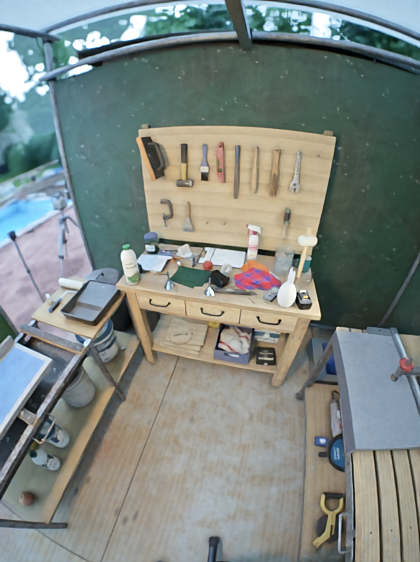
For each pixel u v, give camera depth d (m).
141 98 1.228
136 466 1.205
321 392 1.428
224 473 1.191
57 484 0.879
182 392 1.673
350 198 1.331
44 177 8.097
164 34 1.067
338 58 0.849
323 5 0.646
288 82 1.014
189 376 1.790
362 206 1.335
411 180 1.123
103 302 1.322
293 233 1.453
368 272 1.602
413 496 0.445
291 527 0.887
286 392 1.653
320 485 0.941
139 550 0.784
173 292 1.281
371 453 0.611
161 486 1.113
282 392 1.656
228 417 1.510
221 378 1.776
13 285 2.736
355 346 0.988
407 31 0.582
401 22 0.561
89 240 2.057
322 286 1.789
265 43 1.071
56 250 3.538
